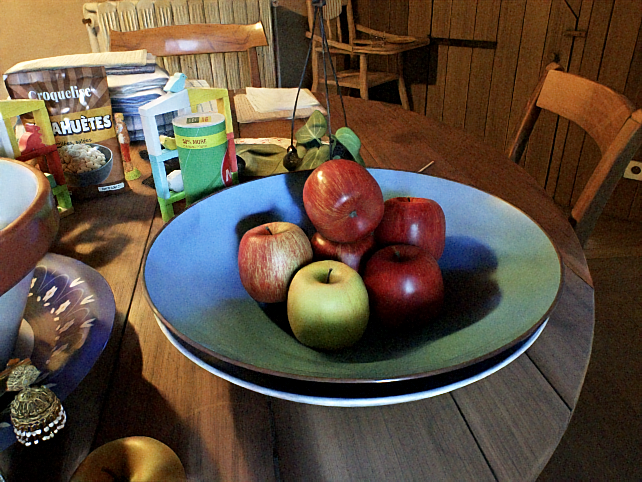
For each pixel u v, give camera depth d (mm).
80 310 546
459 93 2699
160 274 481
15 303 448
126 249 730
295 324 476
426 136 1150
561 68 1045
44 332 545
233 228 606
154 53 1836
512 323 413
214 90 764
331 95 1522
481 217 586
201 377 500
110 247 737
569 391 470
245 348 418
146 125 707
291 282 488
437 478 396
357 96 3134
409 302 477
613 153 756
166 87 721
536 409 453
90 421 455
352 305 460
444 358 388
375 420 447
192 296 482
